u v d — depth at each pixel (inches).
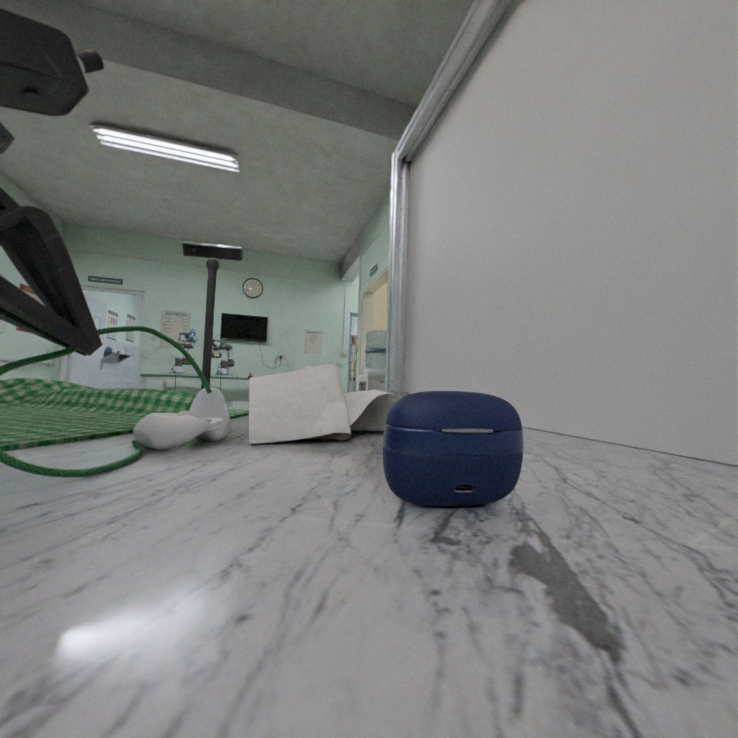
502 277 19.26
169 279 197.13
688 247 10.38
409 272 33.09
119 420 13.21
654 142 11.44
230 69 81.80
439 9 71.86
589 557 3.87
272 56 84.09
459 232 24.13
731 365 9.25
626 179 12.39
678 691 2.11
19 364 6.46
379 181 136.59
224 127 109.09
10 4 67.38
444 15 73.05
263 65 84.48
